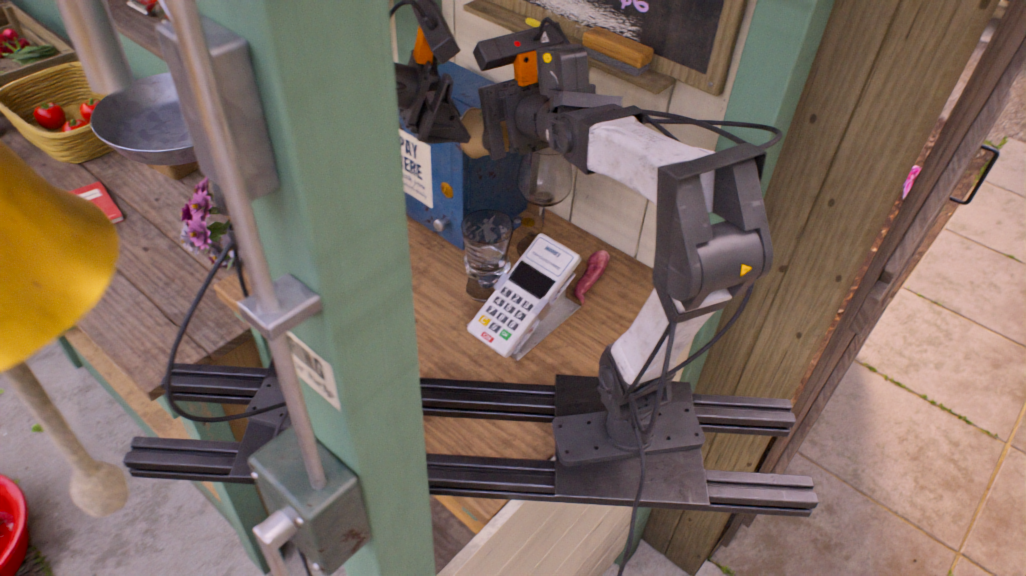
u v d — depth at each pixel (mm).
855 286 2658
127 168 1659
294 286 417
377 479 578
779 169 1073
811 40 872
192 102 335
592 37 1047
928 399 2303
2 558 1695
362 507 572
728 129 977
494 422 1042
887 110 926
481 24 1258
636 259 1308
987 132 1612
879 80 913
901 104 911
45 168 1646
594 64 1064
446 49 907
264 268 381
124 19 1787
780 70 885
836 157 1004
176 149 1209
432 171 1226
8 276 259
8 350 259
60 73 1927
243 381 1025
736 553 1910
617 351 866
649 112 801
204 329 1327
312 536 540
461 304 1205
